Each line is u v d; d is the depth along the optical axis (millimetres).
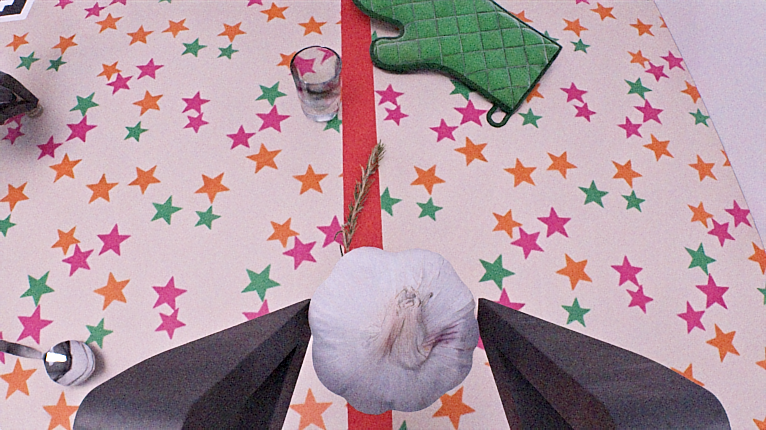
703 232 449
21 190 452
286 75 522
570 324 407
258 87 514
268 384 116
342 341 117
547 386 89
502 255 434
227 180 462
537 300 416
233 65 527
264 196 455
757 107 442
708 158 489
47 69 523
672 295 420
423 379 115
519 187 466
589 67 540
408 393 116
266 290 415
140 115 495
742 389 382
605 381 76
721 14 480
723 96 490
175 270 420
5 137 480
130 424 68
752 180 456
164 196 453
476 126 497
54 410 363
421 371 114
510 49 493
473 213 452
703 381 385
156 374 81
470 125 498
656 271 430
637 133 500
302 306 132
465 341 124
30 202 446
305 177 465
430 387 117
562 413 82
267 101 506
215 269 422
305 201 454
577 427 76
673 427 64
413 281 120
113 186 456
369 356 113
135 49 537
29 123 489
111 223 439
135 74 520
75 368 376
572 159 483
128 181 459
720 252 440
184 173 465
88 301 405
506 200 460
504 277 425
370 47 516
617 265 432
